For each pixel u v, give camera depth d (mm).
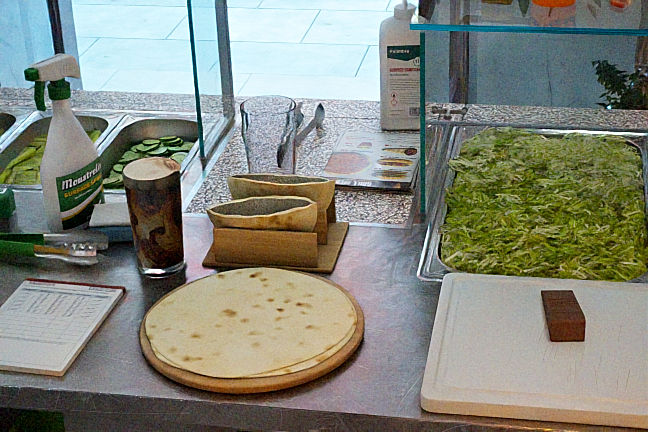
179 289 1714
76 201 1890
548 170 2034
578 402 1453
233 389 1512
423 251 1821
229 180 1868
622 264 1756
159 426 1556
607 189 1956
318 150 2155
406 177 2018
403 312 1674
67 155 1862
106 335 1650
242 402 1505
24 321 1674
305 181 1869
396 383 1529
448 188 2001
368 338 1621
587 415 1436
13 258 1848
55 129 1854
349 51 5258
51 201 1877
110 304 1705
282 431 1524
